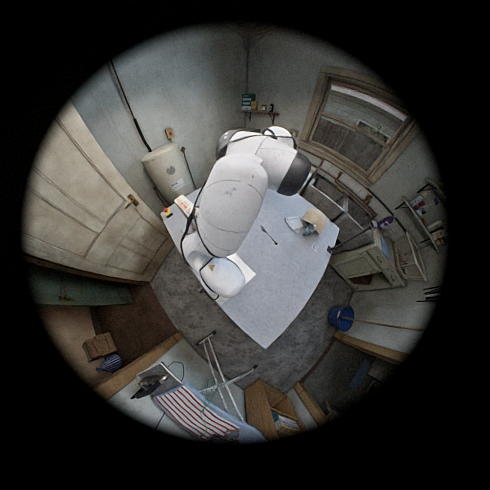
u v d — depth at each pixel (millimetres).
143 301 1008
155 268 1212
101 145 319
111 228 524
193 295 1136
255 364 658
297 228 760
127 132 434
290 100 579
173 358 468
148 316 908
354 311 709
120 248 657
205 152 1296
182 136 888
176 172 859
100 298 496
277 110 784
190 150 1116
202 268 256
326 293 1059
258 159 143
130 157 631
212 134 1120
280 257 665
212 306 1077
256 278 603
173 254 1406
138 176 845
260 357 711
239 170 111
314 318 906
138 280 944
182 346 685
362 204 744
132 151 605
